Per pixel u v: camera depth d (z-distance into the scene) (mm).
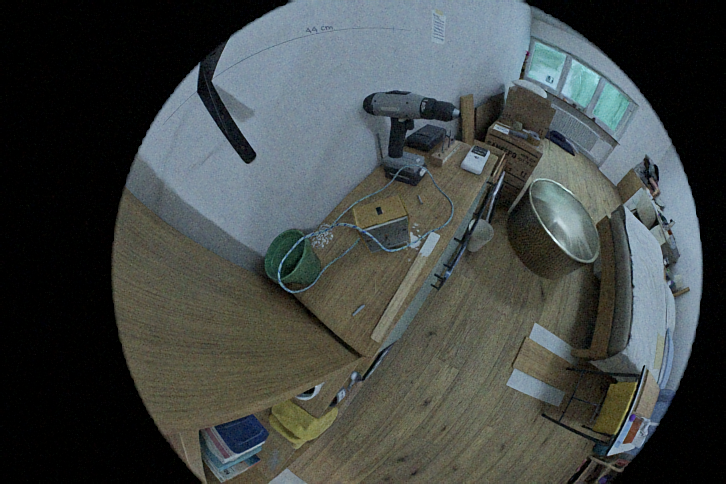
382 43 149
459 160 468
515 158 867
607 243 857
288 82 118
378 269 352
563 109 1497
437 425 807
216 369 56
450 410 842
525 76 1372
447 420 817
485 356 953
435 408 854
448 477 612
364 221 271
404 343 1013
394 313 316
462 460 674
